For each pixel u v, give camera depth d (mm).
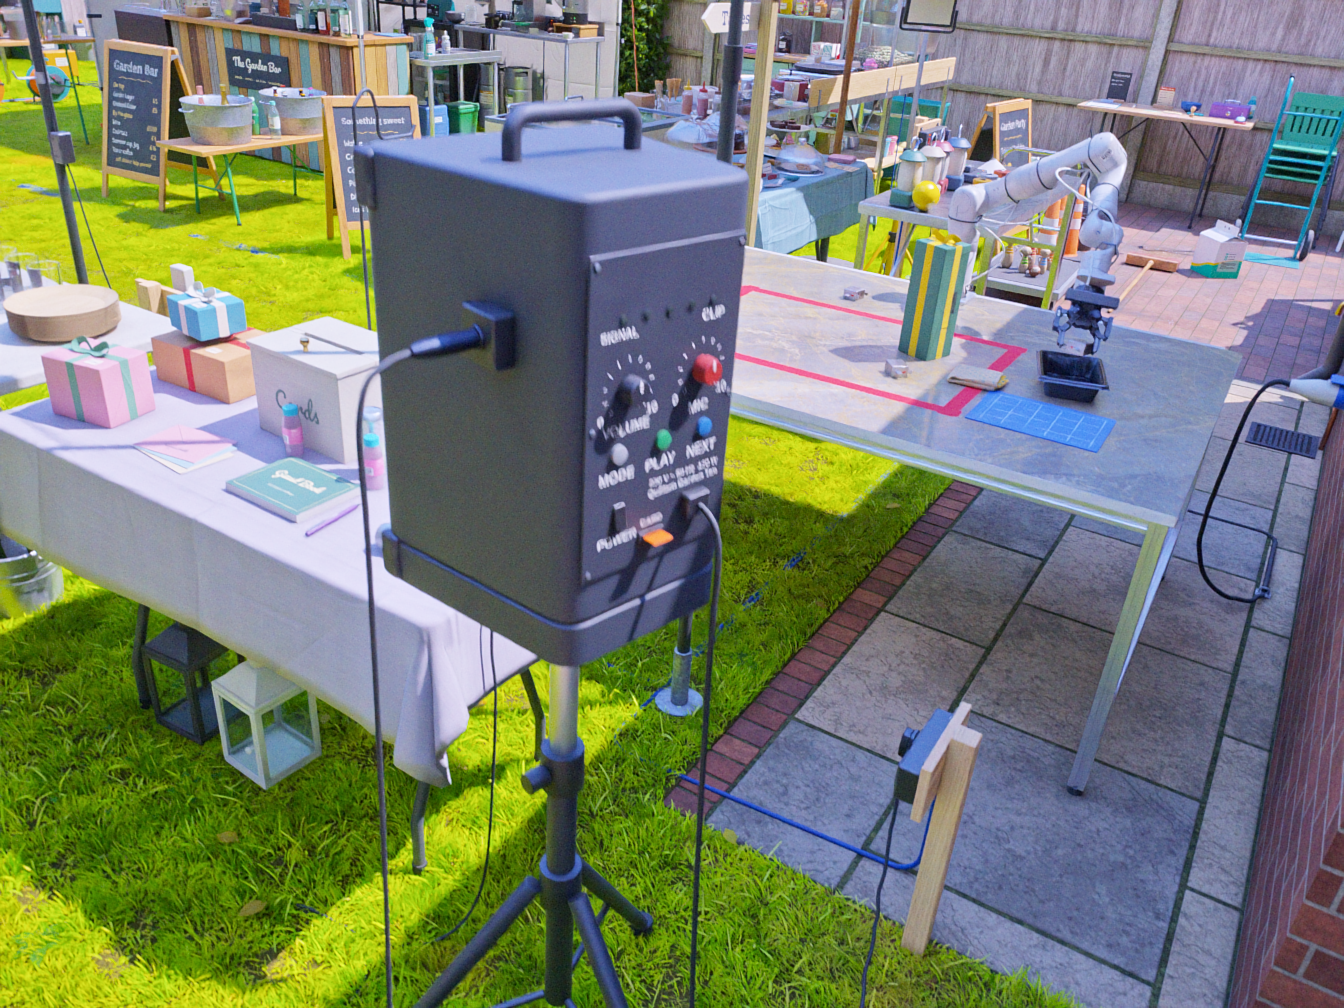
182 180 7260
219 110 6079
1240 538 3642
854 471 3920
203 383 2331
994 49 8832
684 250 919
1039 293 5649
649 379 951
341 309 5124
